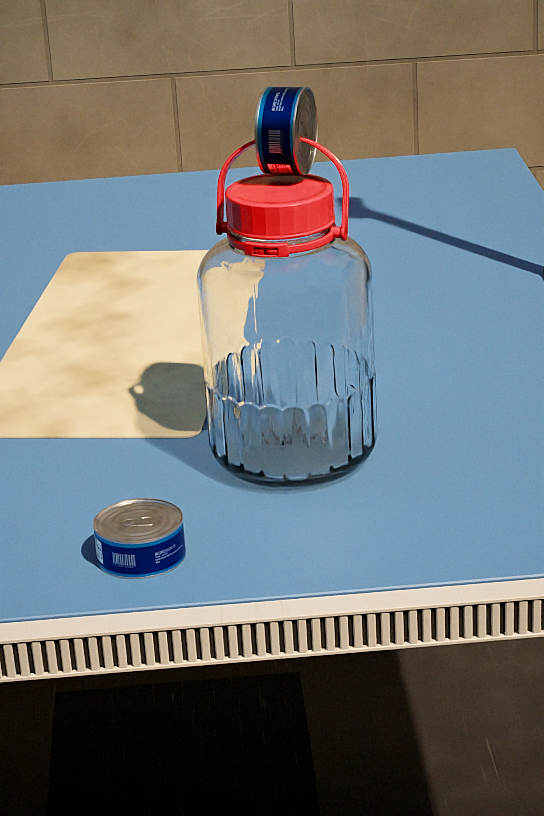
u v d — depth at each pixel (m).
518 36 2.918
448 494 1.765
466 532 1.694
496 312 2.187
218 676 2.693
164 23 2.887
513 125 2.981
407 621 1.595
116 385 2.044
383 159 2.780
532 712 2.564
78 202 2.670
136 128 2.960
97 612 1.601
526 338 2.109
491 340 2.109
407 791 2.414
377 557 1.660
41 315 2.255
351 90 2.946
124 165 2.986
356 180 2.692
